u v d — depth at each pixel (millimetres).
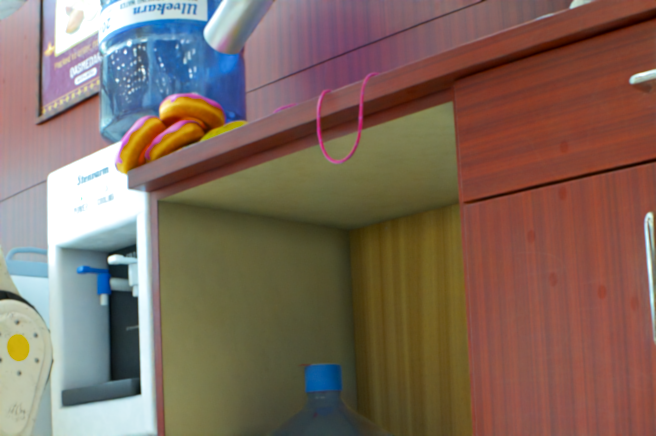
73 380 1990
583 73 1157
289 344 1901
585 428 1166
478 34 1817
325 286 1968
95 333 2028
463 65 1248
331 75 2062
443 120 1386
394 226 1940
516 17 1761
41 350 1274
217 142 1558
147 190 1727
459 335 1843
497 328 1245
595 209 1152
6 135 2940
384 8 1965
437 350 1876
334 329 1978
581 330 1167
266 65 2190
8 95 2939
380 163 1578
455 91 1280
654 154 1100
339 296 1991
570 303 1177
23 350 1255
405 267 1924
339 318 1988
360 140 1460
